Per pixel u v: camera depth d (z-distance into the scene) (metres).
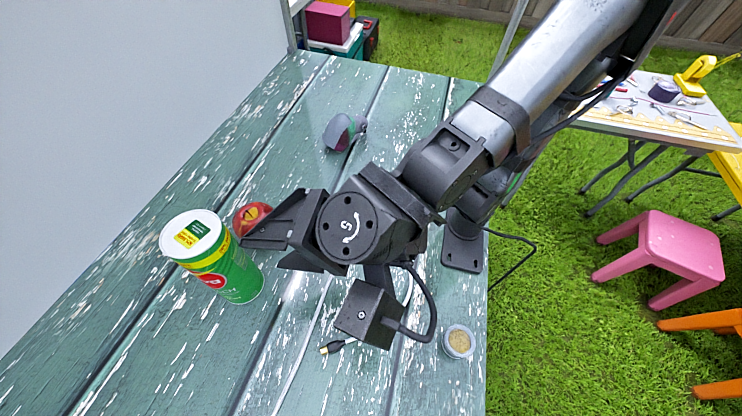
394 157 0.657
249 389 0.382
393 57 2.314
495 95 0.241
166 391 0.377
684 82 1.069
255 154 0.640
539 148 0.363
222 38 0.634
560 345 1.094
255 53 0.757
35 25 0.346
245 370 0.395
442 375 0.403
